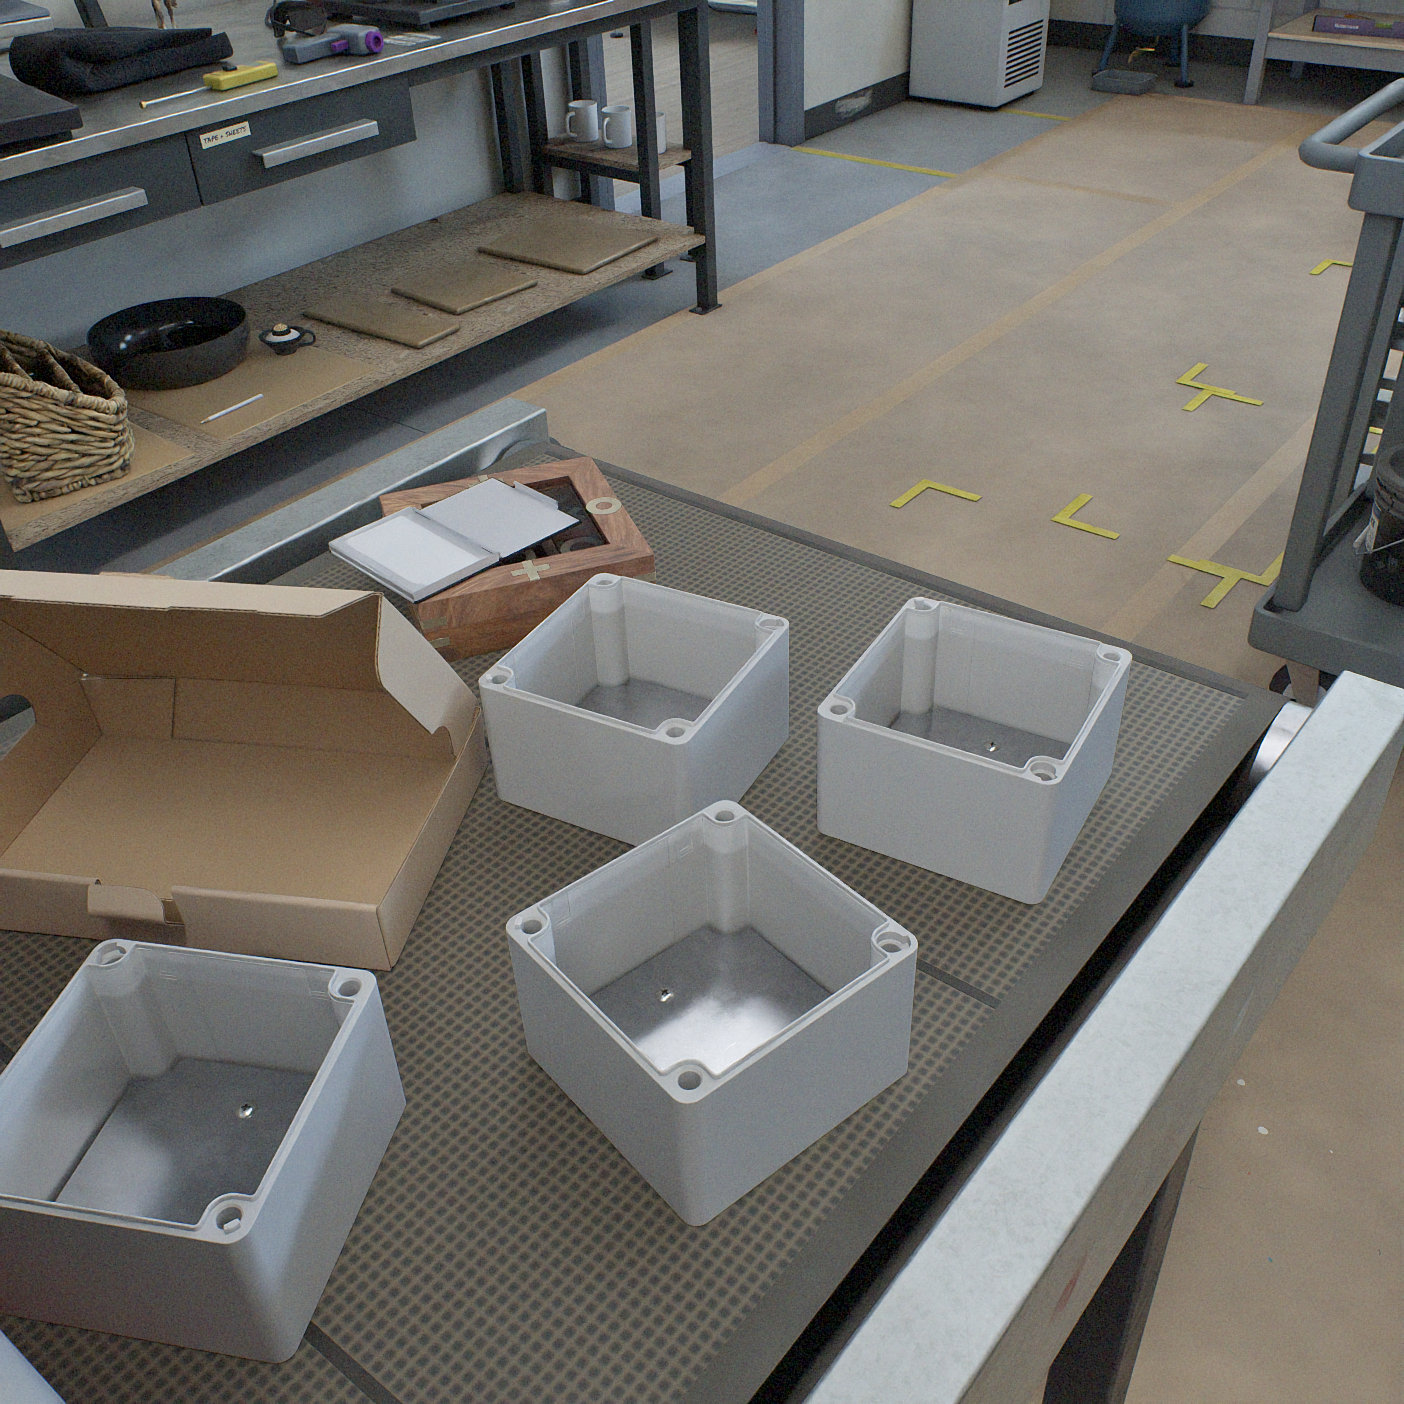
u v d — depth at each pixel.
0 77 2.375
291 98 2.489
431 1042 0.639
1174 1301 1.433
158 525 2.860
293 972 0.573
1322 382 3.199
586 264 3.391
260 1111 0.597
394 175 3.667
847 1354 0.501
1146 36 5.807
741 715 0.736
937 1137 0.587
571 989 0.557
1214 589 2.509
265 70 2.498
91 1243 0.490
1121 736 0.800
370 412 3.266
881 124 5.135
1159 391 3.193
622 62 6.119
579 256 3.440
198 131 2.394
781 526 1.014
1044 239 4.054
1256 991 0.700
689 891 0.656
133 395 2.897
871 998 0.561
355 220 3.620
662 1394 0.504
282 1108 0.597
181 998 0.599
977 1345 0.501
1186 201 4.282
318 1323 0.531
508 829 0.755
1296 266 3.801
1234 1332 1.404
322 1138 0.527
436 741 0.795
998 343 3.452
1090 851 0.724
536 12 2.919
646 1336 0.522
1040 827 0.663
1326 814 0.722
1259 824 0.717
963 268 3.887
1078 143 4.836
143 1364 0.521
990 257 3.950
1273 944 0.690
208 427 2.757
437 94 3.684
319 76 2.518
